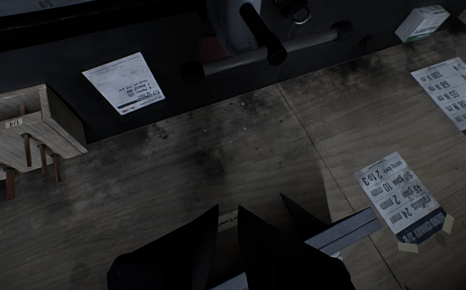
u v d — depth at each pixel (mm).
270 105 708
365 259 548
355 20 651
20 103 432
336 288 91
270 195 595
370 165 649
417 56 844
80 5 236
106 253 514
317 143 666
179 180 593
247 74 653
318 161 643
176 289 91
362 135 688
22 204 543
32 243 512
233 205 578
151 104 595
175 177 596
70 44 395
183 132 649
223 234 548
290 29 580
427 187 635
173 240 103
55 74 427
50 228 526
